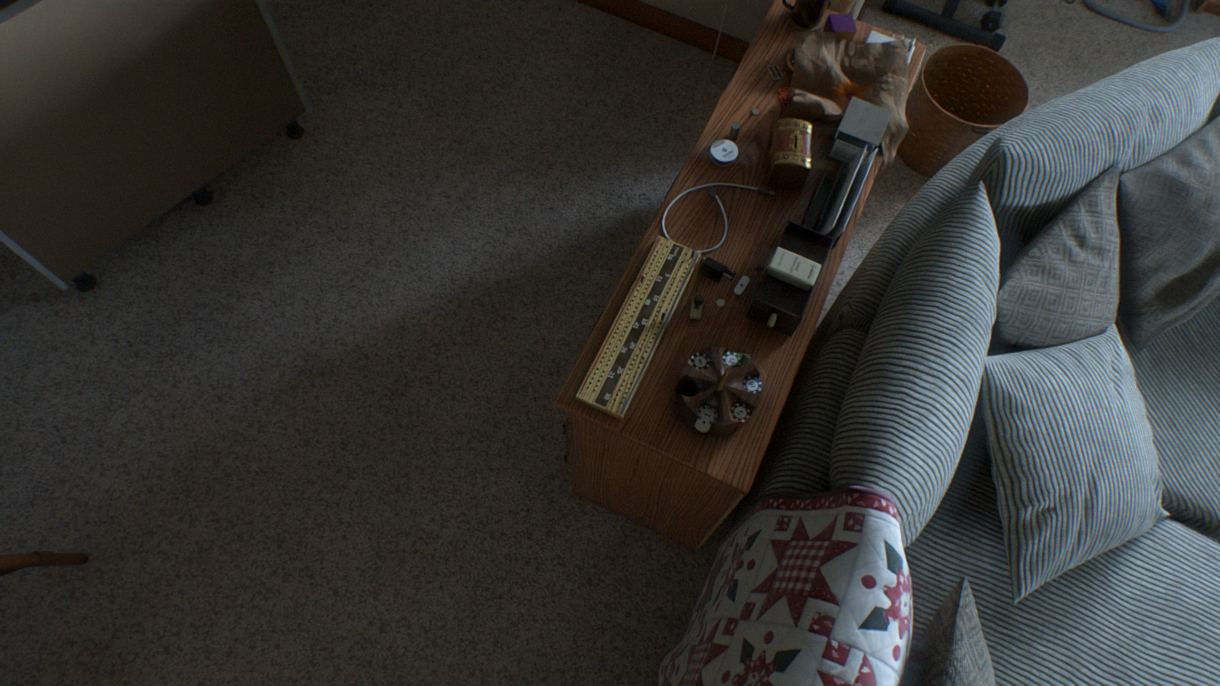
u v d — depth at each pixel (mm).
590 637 1967
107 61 1857
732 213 1691
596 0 2902
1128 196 1694
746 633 1298
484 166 2592
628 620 1990
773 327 1560
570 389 1490
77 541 2000
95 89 1877
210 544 2015
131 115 1996
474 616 1974
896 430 1319
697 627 1571
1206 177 1717
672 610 2006
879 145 1797
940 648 1189
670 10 2804
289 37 2797
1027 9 3073
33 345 2228
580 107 2726
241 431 2151
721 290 1604
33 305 2283
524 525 2081
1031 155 1557
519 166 2600
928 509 1434
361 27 2836
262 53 2197
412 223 2478
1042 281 1563
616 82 2786
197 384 2204
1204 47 1759
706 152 1760
